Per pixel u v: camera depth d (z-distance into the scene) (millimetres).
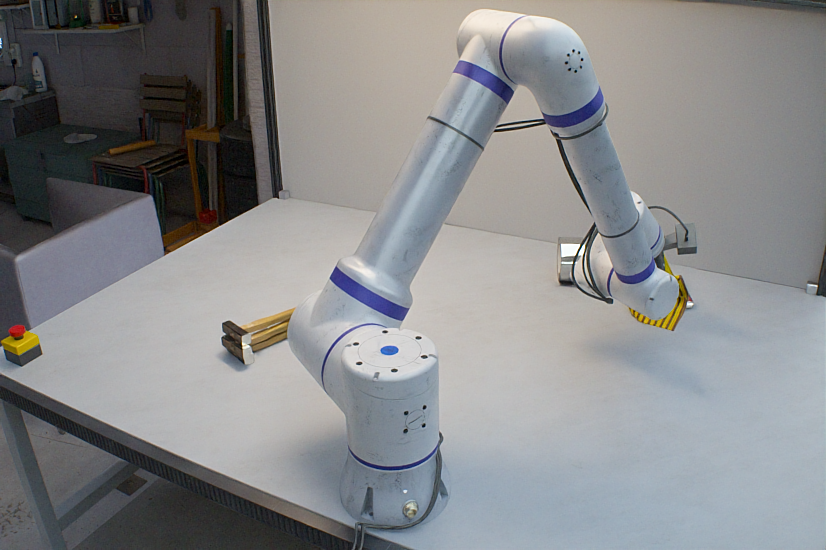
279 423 1495
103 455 2571
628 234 1416
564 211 2244
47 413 1551
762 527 1178
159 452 1412
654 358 1682
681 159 2015
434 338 1793
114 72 4616
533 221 2305
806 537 1147
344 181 2587
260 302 1979
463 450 1408
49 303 2509
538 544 1180
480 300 1965
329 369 1246
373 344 1209
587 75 1204
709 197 2016
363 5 2295
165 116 4329
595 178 1332
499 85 1287
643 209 1599
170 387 1615
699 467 1331
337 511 1263
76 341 1800
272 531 2244
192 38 4188
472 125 1289
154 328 1858
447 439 1440
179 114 4217
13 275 2392
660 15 1894
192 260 2237
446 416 1509
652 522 1211
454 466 1367
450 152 1291
